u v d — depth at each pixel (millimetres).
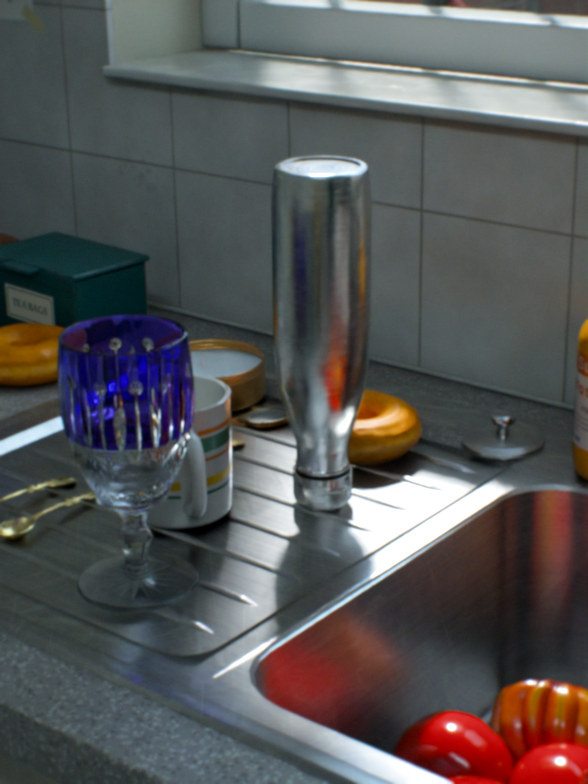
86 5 1530
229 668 907
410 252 1361
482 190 1293
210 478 1085
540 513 1152
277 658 938
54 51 1579
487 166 1282
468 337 1347
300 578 1026
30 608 980
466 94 1331
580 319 1268
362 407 1237
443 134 1301
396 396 1328
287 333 1060
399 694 1057
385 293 1393
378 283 1395
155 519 1091
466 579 1106
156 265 1576
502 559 1144
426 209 1336
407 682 1063
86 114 1576
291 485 1170
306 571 1035
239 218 1482
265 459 1218
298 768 814
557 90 1342
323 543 1075
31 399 1343
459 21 1418
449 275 1341
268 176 1442
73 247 1502
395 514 1118
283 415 1289
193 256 1538
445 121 1296
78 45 1554
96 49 1539
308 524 1104
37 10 1577
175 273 1562
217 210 1497
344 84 1392
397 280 1380
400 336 1396
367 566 1027
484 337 1336
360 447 1176
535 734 1025
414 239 1354
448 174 1310
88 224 1625
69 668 914
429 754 992
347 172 1020
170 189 1530
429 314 1368
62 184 1632
